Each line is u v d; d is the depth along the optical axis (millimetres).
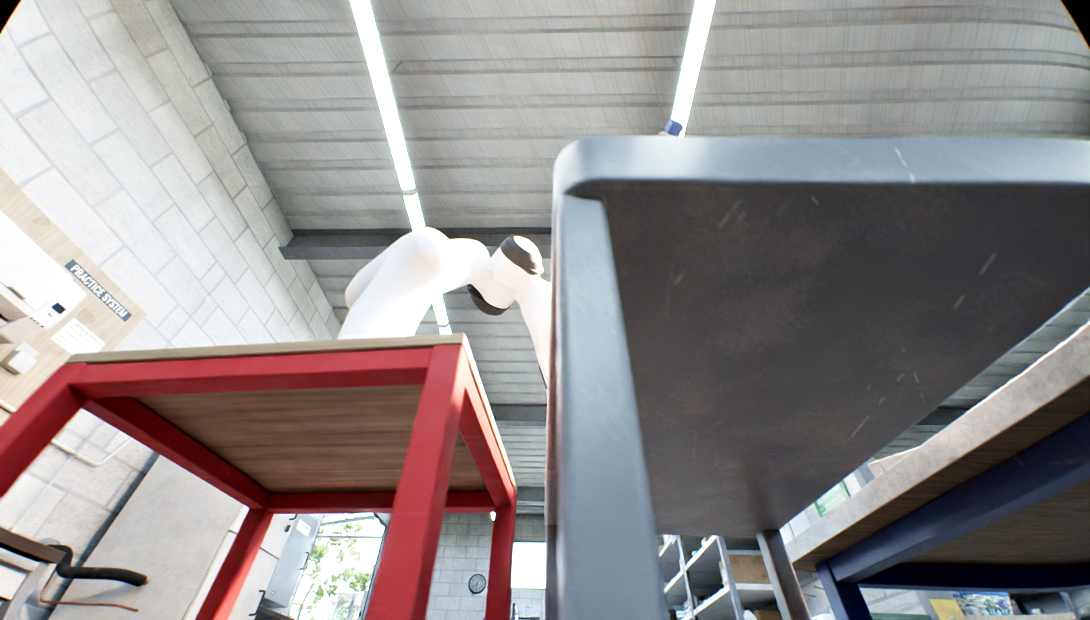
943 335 370
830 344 383
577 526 138
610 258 236
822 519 769
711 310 355
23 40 1648
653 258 317
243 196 2865
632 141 311
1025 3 2231
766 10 2288
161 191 2268
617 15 2323
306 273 3620
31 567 1287
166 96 2299
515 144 2857
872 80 2523
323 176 3057
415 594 267
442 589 7158
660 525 743
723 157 293
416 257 714
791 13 2313
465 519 7950
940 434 540
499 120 2743
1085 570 826
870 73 2497
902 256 310
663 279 332
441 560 7469
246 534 659
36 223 1676
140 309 2094
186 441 557
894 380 419
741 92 2587
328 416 519
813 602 2642
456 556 7511
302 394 484
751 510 682
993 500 533
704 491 630
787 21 2339
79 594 1757
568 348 190
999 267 315
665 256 315
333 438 560
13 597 1250
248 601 2035
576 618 121
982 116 2660
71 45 1842
